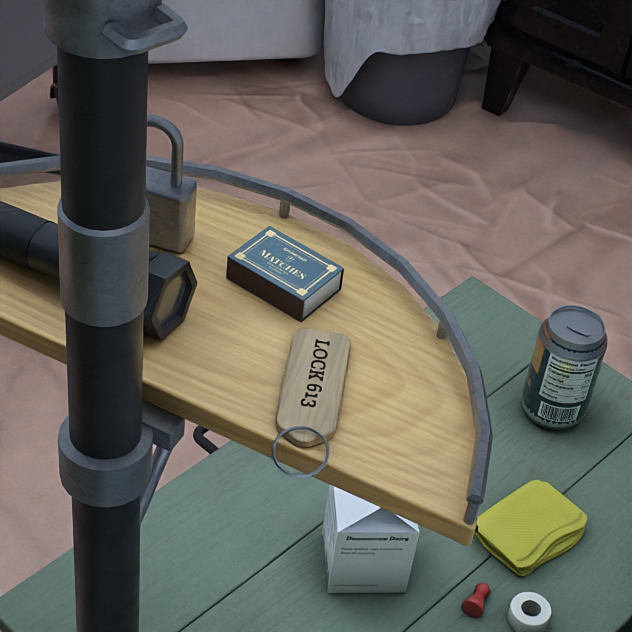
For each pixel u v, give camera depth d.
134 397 0.745
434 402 0.795
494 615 1.282
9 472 1.927
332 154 2.504
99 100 0.610
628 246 2.396
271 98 2.609
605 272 2.342
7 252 0.827
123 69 0.604
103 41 0.585
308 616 1.263
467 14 2.407
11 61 1.653
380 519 1.226
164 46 2.542
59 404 2.024
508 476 1.403
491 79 2.596
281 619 1.258
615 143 2.607
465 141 2.567
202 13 2.512
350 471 0.754
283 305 0.833
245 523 1.332
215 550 1.306
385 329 0.834
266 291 0.836
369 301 0.850
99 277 0.675
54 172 2.145
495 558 1.329
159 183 0.841
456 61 2.523
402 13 2.381
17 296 0.826
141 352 0.733
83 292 0.684
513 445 1.433
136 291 0.692
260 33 2.564
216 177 0.895
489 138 2.581
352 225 0.868
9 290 0.829
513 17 2.477
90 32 0.582
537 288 2.298
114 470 0.763
